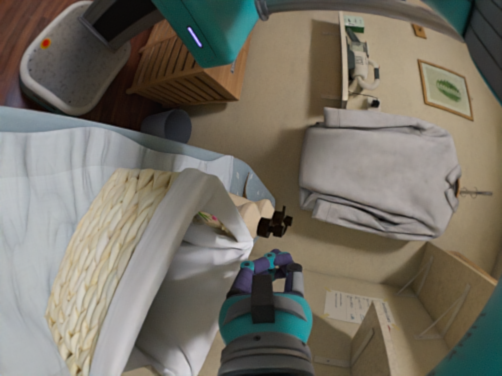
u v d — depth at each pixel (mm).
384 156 609
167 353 170
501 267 310
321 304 613
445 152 492
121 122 927
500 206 397
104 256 121
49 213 122
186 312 198
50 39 272
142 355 143
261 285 116
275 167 984
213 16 201
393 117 575
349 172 679
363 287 734
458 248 559
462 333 191
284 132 959
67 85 432
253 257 1005
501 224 384
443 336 274
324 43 838
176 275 223
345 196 669
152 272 99
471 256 505
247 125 1042
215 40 237
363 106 788
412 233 557
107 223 144
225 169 438
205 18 198
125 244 123
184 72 694
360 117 628
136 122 1025
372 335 287
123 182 178
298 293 147
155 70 787
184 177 140
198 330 189
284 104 954
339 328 470
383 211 624
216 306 206
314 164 721
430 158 536
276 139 978
